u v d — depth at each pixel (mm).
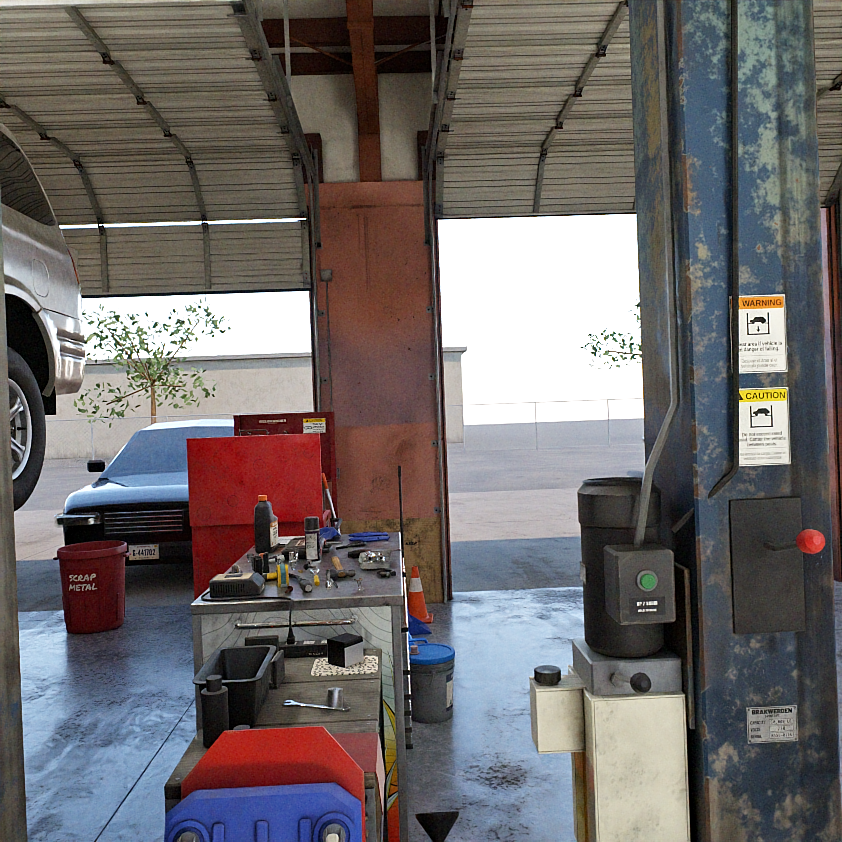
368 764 1758
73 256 4137
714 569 1492
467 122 5999
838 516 7255
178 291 6976
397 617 2727
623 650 1560
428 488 7131
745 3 1489
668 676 1556
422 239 7120
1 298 1720
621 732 1533
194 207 6916
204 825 1598
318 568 3249
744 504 1487
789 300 1495
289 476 4537
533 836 3148
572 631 5994
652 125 1650
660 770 1536
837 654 5225
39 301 3548
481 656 5471
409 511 7127
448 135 6310
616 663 1553
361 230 7102
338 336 7099
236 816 1606
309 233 7077
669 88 1544
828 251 7241
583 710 1597
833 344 7240
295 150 6380
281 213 7007
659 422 1677
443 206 7047
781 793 1498
